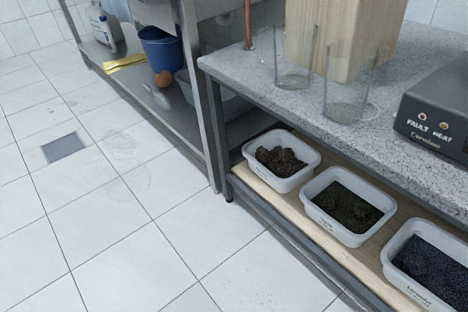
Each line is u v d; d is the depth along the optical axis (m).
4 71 2.431
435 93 0.512
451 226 0.931
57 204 1.368
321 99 0.695
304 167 1.121
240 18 1.671
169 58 1.696
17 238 1.251
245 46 0.912
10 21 2.506
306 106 0.679
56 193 1.418
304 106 0.680
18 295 1.074
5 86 2.242
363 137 0.590
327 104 0.679
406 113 0.538
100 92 2.070
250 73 0.807
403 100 0.531
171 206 1.311
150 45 1.636
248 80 0.781
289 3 0.743
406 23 0.966
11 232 1.275
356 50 0.683
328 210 0.965
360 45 0.683
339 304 0.969
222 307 0.991
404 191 0.553
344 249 0.905
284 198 1.061
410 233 0.879
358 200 0.982
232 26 1.758
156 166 1.498
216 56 0.896
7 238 1.255
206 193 1.349
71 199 1.384
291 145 1.178
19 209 1.364
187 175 1.437
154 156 1.553
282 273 1.058
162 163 1.511
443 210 0.487
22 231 1.274
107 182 1.445
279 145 1.224
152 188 1.395
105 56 1.997
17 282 1.110
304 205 1.033
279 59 0.852
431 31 0.909
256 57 0.871
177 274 1.085
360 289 0.830
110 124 1.787
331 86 0.731
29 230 1.275
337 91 0.713
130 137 1.682
